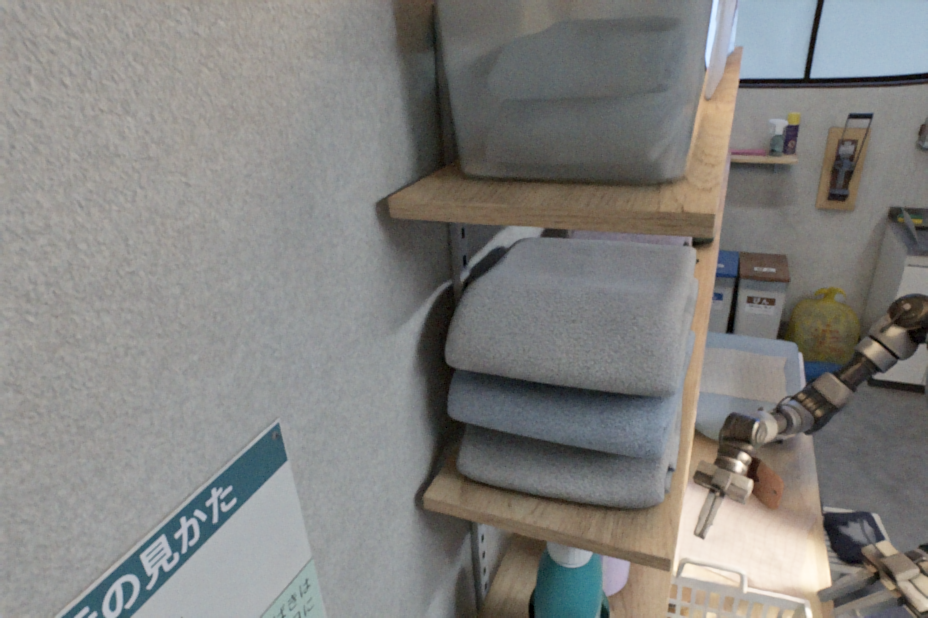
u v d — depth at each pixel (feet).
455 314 1.940
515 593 2.957
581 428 1.849
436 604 2.471
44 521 0.905
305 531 1.535
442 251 2.103
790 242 12.218
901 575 3.249
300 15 1.291
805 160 11.483
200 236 1.119
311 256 1.429
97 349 0.954
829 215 11.730
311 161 1.388
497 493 2.086
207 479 1.208
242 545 1.318
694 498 5.196
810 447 5.684
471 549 2.800
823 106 10.991
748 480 4.211
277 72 1.250
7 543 0.862
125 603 1.048
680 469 2.140
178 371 1.110
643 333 1.722
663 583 2.953
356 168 1.558
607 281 2.058
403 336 1.911
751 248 12.558
